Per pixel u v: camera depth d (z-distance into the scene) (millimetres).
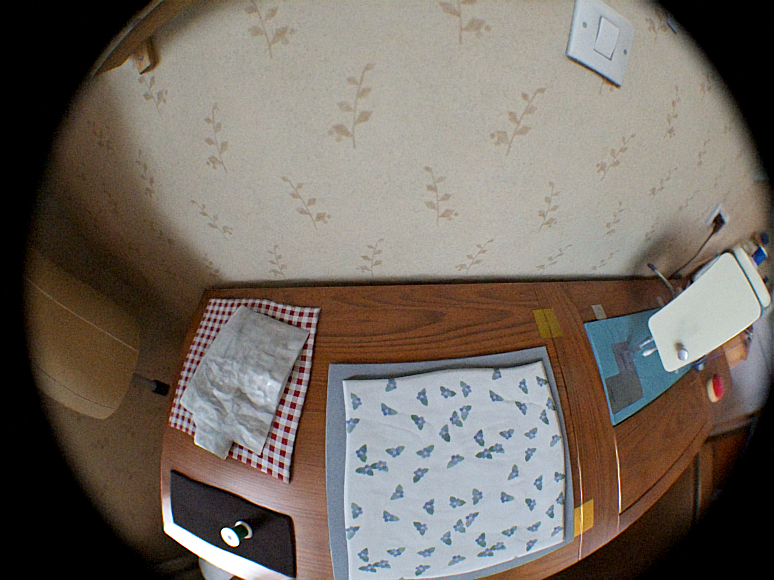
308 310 296
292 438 194
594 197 218
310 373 247
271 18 66
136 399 291
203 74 84
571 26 60
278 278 351
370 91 139
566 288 329
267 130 154
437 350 269
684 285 342
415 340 277
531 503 139
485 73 122
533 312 300
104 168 90
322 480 170
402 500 156
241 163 176
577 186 209
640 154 145
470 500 152
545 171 200
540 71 110
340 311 300
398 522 139
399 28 93
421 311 303
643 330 265
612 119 125
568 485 145
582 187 209
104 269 237
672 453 111
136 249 236
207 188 189
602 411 199
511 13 70
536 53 96
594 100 116
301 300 309
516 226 273
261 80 112
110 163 93
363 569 97
